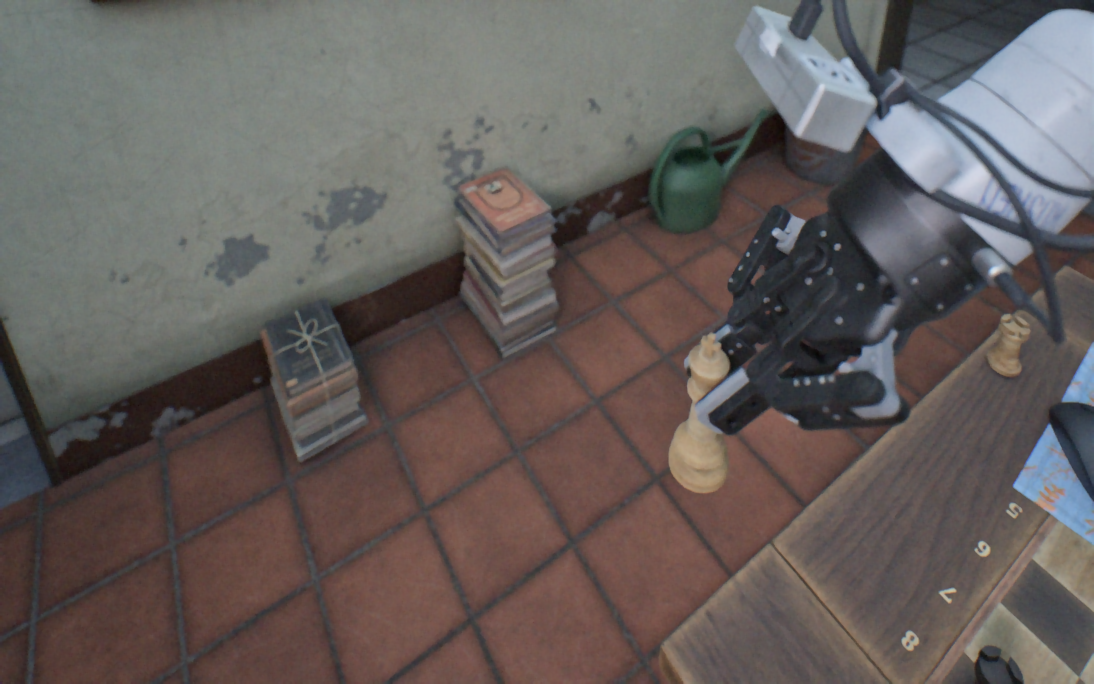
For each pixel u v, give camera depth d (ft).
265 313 4.735
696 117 6.844
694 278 5.872
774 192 6.999
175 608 3.636
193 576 3.776
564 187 6.060
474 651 3.458
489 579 3.756
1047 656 1.526
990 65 1.052
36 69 3.539
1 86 3.476
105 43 3.681
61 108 3.657
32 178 3.679
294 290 4.811
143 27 3.762
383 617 3.594
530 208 4.996
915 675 1.496
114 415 4.321
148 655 3.449
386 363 5.074
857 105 0.846
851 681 1.487
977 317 5.461
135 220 4.050
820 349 1.076
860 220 1.038
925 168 0.882
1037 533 1.765
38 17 3.476
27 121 3.586
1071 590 1.645
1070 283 2.584
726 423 1.130
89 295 4.031
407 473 4.306
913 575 1.676
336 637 3.515
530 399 4.790
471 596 3.681
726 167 6.784
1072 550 1.727
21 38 3.462
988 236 0.957
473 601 3.660
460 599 3.669
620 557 3.855
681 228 6.381
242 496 4.178
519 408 4.725
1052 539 1.751
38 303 3.886
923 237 0.982
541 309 5.209
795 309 1.101
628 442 4.492
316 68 4.403
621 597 3.674
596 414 4.681
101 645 3.488
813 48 0.979
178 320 4.391
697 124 6.889
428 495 4.179
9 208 3.661
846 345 1.029
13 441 4.514
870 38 8.327
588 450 4.442
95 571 3.801
